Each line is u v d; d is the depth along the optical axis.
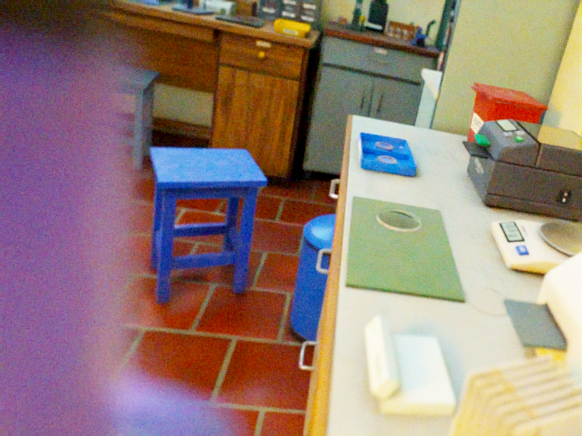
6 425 0.072
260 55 2.415
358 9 2.717
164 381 1.392
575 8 1.325
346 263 0.649
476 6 1.296
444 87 1.359
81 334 0.074
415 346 0.508
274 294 1.850
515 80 1.374
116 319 0.082
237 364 1.504
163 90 2.998
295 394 1.448
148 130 2.665
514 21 1.320
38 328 0.069
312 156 2.787
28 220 0.063
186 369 1.445
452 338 0.555
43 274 0.066
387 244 0.711
